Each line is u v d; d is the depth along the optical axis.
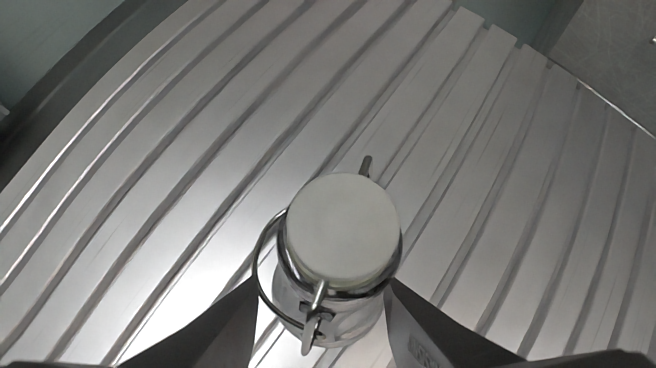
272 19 0.351
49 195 0.274
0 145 1.203
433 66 0.333
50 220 0.268
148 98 0.312
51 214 0.268
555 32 0.620
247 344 0.105
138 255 0.260
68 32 1.238
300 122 0.319
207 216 0.273
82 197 0.275
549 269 0.264
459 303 0.254
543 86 0.348
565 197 0.288
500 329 0.246
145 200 0.276
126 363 0.067
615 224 0.283
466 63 0.353
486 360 0.070
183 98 0.312
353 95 0.317
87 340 0.232
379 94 0.322
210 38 0.340
